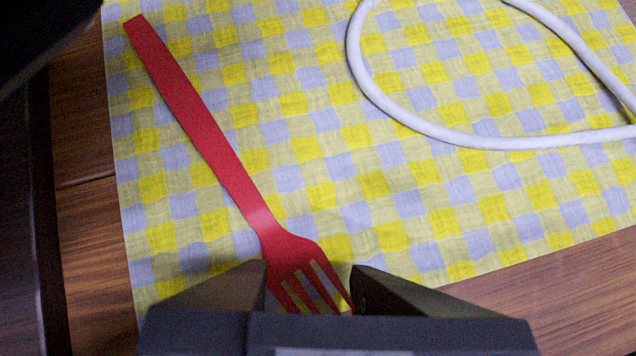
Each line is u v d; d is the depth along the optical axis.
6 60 0.055
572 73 0.225
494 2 0.243
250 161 0.211
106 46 0.237
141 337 0.073
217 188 0.207
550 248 0.194
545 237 0.195
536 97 0.220
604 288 0.188
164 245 0.198
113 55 0.235
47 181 0.202
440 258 0.194
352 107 0.220
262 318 0.073
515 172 0.207
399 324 0.075
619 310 0.184
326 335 0.072
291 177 0.208
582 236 0.195
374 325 0.074
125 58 0.234
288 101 0.222
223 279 0.116
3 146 0.195
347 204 0.203
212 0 0.246
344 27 0.238
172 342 0.073
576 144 0.206
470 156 0.210
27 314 0.168
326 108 0.220
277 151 0.213
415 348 0.071
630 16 0.242
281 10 0.243
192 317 0.077
